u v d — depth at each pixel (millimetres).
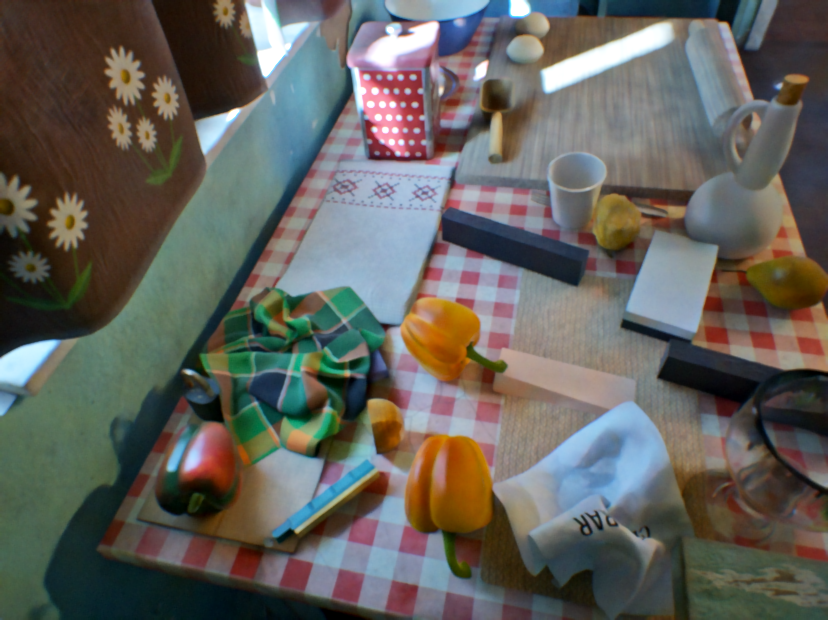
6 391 477
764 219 678
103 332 569
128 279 473
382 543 525
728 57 1047
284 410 595
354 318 700
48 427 515
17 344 448
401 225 813
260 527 539
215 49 618
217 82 641
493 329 684
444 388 633
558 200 757
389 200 855
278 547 525
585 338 662
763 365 572
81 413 553
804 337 645
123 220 461
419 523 472
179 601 770
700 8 2570
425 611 485
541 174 849
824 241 1786
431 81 835
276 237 825
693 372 589
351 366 625
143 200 488
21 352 485
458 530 464
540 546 435
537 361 632
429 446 498
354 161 924
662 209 803
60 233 397
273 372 620
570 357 646
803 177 2002
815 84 2407
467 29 1113
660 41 1108
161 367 670
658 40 1111
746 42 2623
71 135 400
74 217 406
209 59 622
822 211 1878
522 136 920
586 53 1095
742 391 579
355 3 1158
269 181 882
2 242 377
